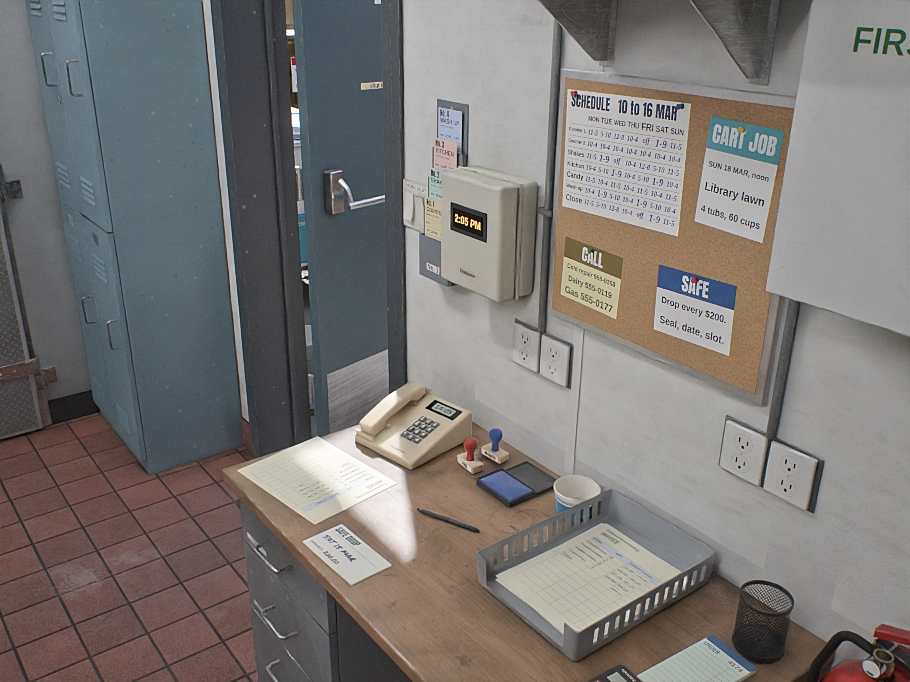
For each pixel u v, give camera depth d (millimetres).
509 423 1989
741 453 1457
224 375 3288
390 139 2092
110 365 3244
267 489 1810
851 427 1297
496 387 1997
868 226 1050
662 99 1416
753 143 1300
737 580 1546
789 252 1143
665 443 1610
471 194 1742
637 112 1463
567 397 1804
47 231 3337
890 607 1314
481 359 2020
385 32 2006
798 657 1382
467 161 1889
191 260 3061
